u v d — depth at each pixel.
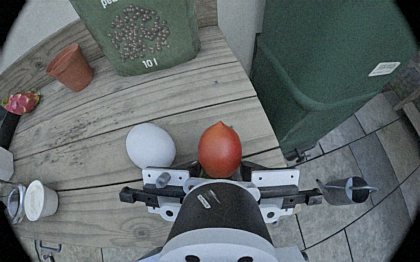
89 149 0.243
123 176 0.216
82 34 0.303
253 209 0.071
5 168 0.201
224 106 0.263
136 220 0.184
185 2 0.214
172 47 0.280
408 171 0.817
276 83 0.414
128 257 0.781
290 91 0.344
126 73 0.315
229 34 0.465
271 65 0.400
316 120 0.382
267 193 0.110
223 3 0.364
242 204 0.070
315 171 0.977
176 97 0.280
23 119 0.312
